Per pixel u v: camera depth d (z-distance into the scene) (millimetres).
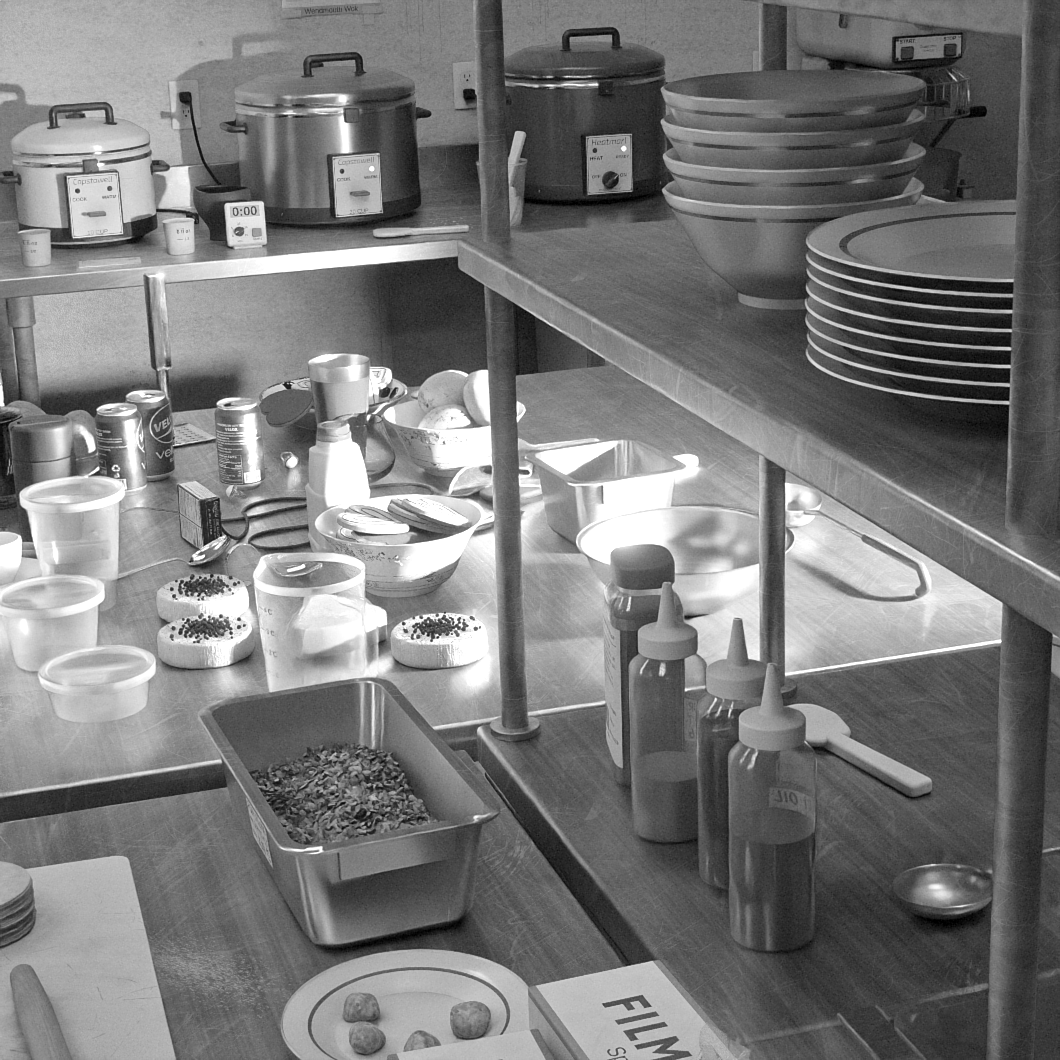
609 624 1885
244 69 5138
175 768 2087
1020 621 1071
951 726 2015
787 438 1269
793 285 1554
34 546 2718
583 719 2062
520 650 2005
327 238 4676
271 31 5132
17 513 2919
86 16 4994
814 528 2734
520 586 1988
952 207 1415
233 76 5135
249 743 1878
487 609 2487
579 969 1605
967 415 1255
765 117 1487
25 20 4956
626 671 1873
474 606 2498
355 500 2640
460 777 1703
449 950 1639
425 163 5304
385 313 5410
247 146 4802
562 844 1822
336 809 1746
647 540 2568
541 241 1884
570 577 2585
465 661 2314
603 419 3286
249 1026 1543
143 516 2885
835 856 1768
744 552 2539
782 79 1652
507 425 1937
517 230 4689
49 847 1835
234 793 1826
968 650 2201
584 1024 1368
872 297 1227
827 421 1274
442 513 2531
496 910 1698
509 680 2011
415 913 1649
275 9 5121
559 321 1660
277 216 4788
